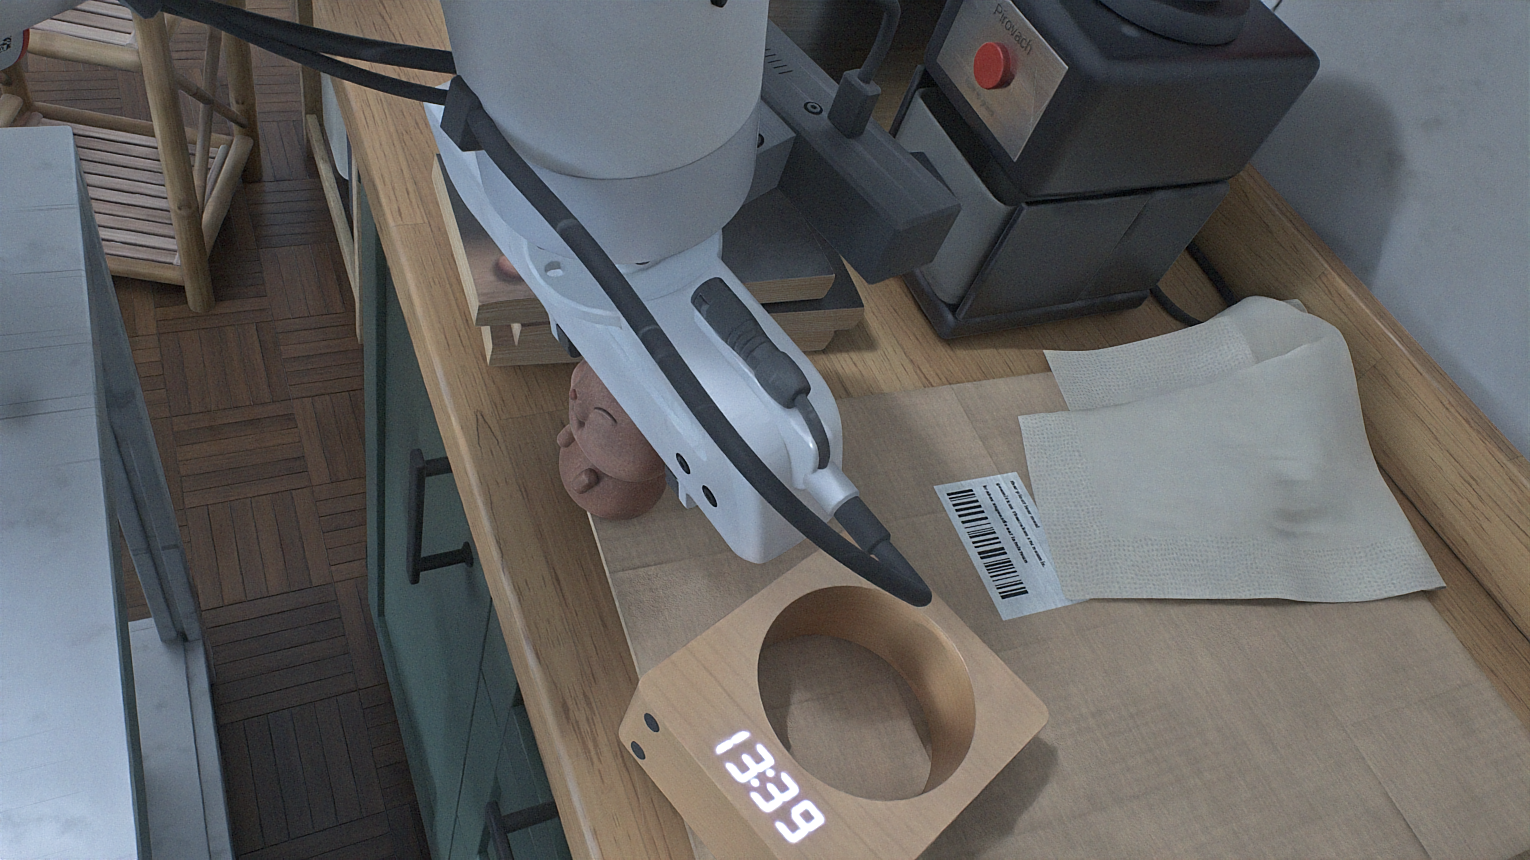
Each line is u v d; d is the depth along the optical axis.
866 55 0.632
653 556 0.471
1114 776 0.461
